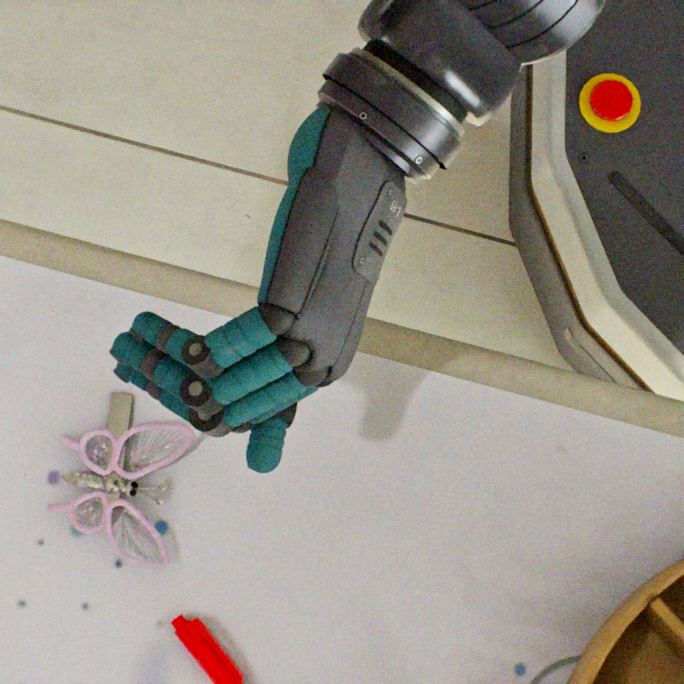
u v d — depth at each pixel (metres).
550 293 1.640
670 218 1.494
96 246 0.972
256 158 1.750
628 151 1.503
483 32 0.813
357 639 0.936
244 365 0.797
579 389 0.966
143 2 1.774
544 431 0.960
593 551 0.950
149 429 0.952
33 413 0.951
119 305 0.963
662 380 1.507
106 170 1.741
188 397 0.801
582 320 1.565
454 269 1.738
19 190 1.734
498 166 1.758
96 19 1.768
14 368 0.955
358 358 0.963
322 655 0.934
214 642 0.921
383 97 0.794
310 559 0.943
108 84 1.757
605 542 0.951
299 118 1.759
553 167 1.500
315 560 0.943
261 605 0.937
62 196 1.735
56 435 0.949
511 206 1.691
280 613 0.937
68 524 0.941
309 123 0.809
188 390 0.802
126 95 1.756
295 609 0.938
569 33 0.817
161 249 1.729
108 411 0.953
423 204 1.748
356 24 1.779
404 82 0.797
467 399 0.962
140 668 0.929
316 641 0.935
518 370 0.967
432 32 0.793
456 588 0.943
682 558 0.930
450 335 1.726
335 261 0.796
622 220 1.492
